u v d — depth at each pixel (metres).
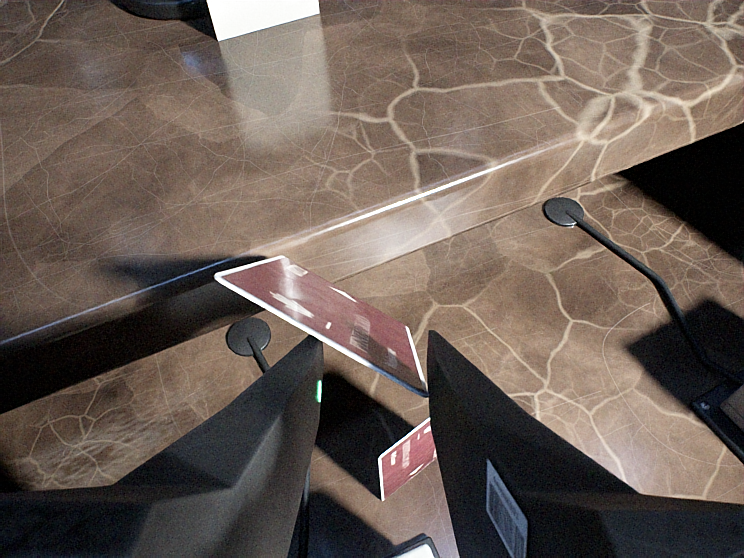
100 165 0.244
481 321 0.419
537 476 0.073
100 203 0.229
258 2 0.295
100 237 0.218
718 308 0.416
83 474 0.362
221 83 0.277
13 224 0.224
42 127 0.262
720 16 0.293
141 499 0.053
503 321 0.418
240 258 0.209
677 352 0.395
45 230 0.221
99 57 0.297
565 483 0.072
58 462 0.368
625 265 0.444
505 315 0.421
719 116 0.278
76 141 0.255
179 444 0.080
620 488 0.071
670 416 0.367
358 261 0.238
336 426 0.374
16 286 0.205
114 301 0.199
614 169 0.273
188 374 0.403
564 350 0.400
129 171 0.240
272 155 0.242
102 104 0.271
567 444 0.080
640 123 0.252
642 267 0.436
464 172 0.231
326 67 0.281
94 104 0.271
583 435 0.362
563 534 0.057
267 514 0.086
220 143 0.249
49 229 0.221
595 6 0.305
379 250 0.239
